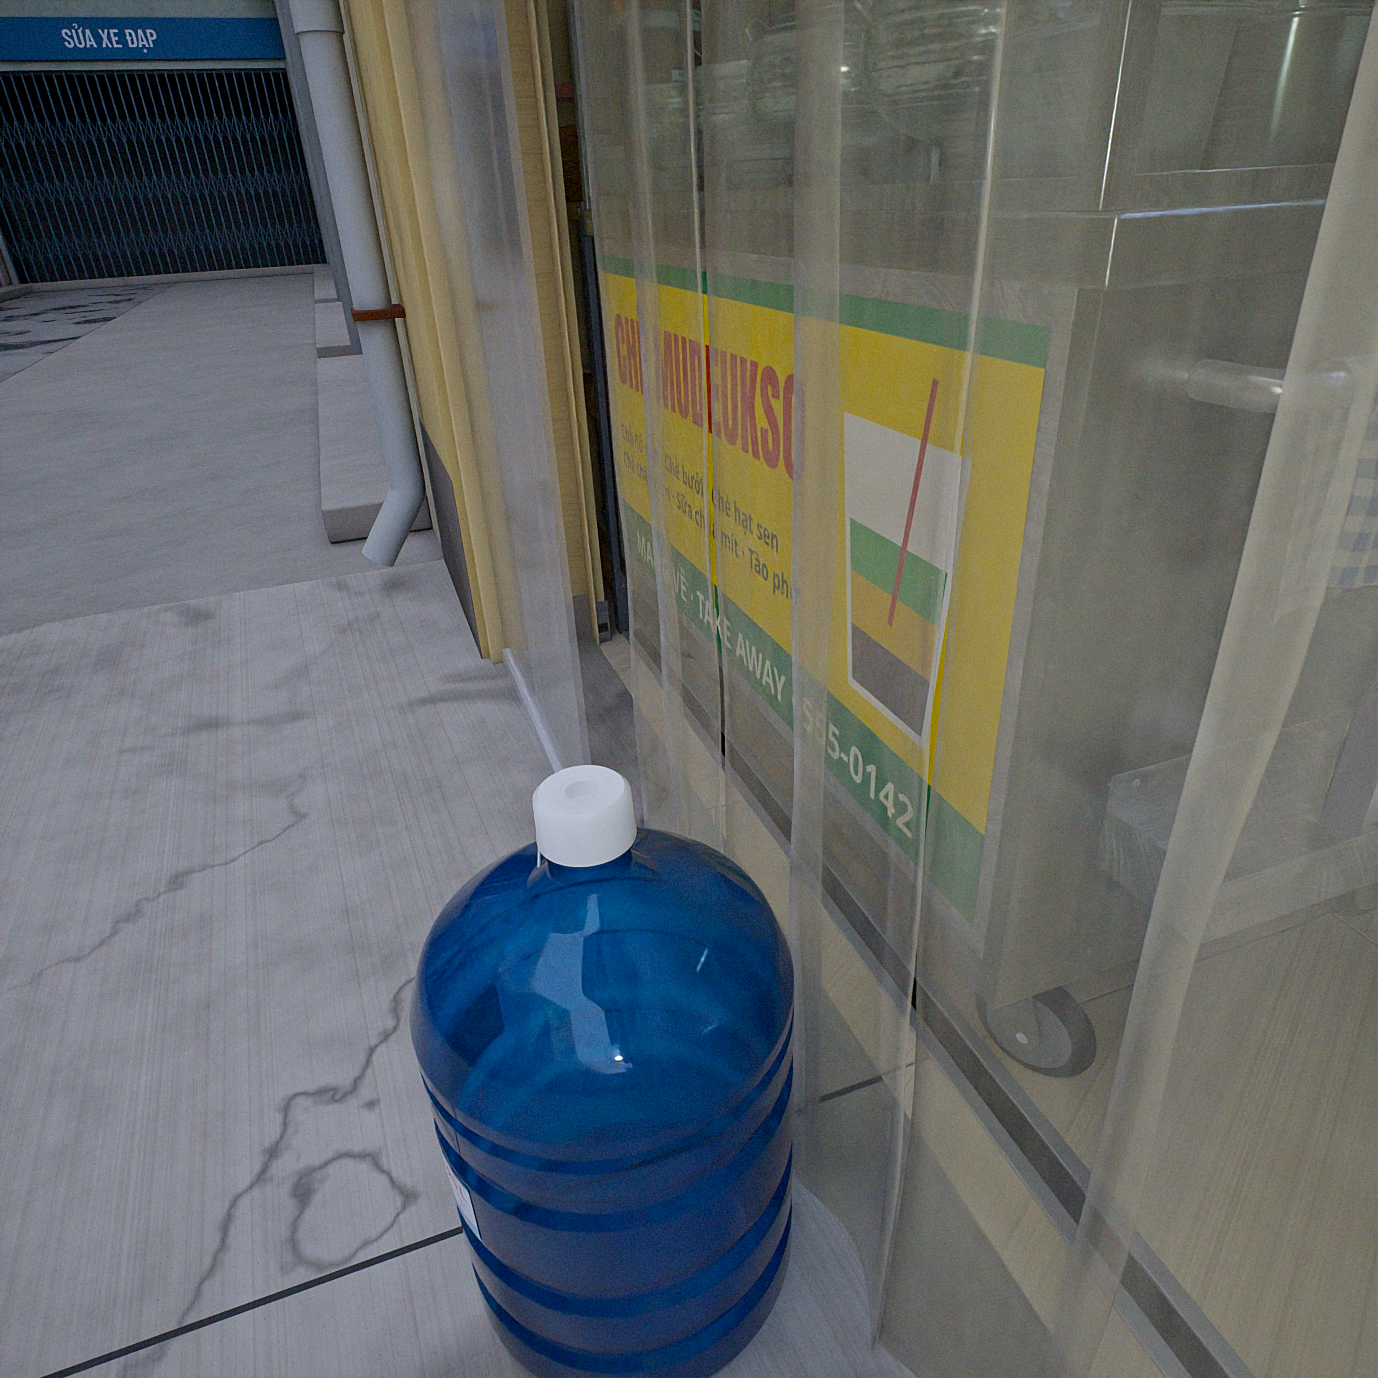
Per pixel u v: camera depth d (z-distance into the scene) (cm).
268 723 166.7
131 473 334.2
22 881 129.9
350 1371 73.4
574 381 165.8
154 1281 80.3
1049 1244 79.7
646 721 161.3
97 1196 87.5
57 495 312.0
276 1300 78.5
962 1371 71.5
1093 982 105.1
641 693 170.5
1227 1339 72.7
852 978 107.2
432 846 132.8
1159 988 104.0
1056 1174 85.0
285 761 155.0
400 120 142.7
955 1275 77.8
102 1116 95.3
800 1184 85.5
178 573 238.8
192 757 157.5
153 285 1232.0
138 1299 79.1
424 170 143.6
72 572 243.2
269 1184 87.8
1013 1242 80.0
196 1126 93.8
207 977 112.0
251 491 305.5
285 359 570.2
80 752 160.6
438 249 148.9
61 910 124.1
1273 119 59.3
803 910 117.6
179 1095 97.2
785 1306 76.2
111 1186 88.4
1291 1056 95.3
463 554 176.2
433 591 219.6
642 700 168.1
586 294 164.1
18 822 142.7
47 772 155.3
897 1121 90.7
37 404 469.2
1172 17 53.1
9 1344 76.3
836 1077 95.5
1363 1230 79.6
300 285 1112.2
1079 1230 80.1
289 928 119.0
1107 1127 89.2
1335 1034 97.5
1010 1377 71.0
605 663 181.9
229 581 232.0
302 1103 95.6
